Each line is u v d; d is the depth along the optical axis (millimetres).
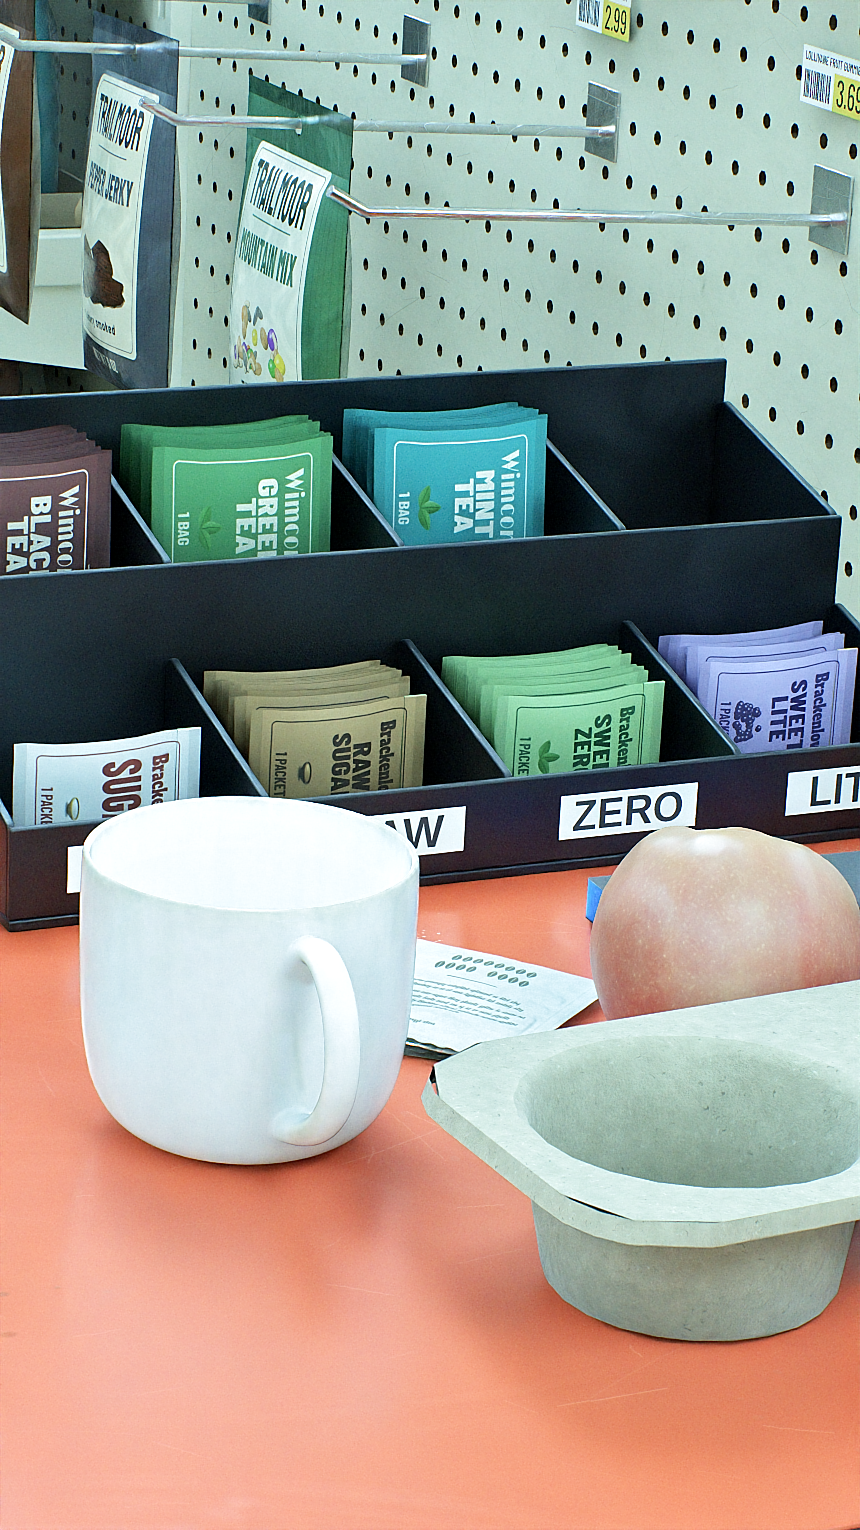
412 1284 991
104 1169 1047
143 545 1312
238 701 1278
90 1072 1061
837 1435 927
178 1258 999
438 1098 984
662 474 1467
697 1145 1030
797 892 1075
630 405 1452
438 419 1386
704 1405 938
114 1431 911
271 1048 1024
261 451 1339
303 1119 1018
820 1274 970
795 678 1362
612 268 1888
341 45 2162
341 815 1089
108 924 1030
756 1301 961
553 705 1306
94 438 1367
